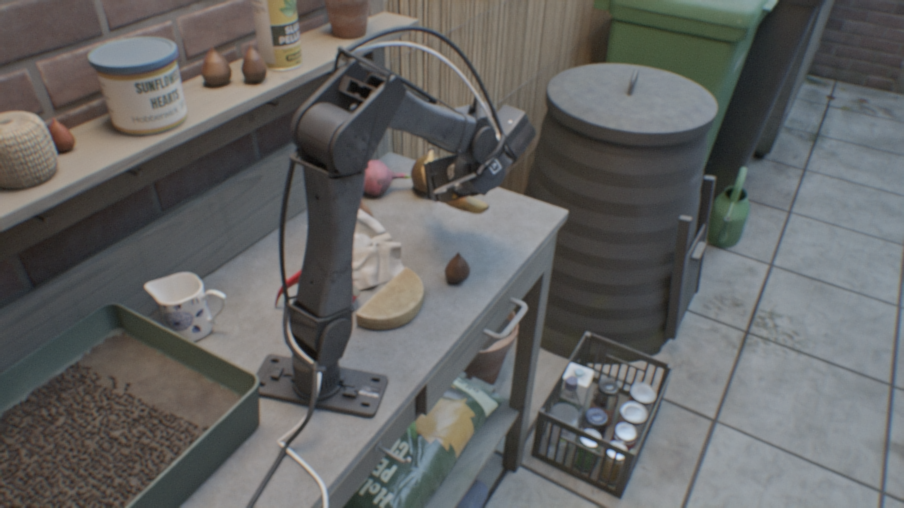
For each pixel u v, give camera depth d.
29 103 0.834
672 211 1.909
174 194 1.083
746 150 2.770
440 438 1.468
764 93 2.601
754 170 3.220
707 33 2.100
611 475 1.731
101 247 0.998
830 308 2.406
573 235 1.971
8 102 0.811
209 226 1.104
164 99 0.853
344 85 0.765
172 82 0.857
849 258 2.654
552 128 1.935
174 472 0.743
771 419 1.989
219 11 1.037
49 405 0.857
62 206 0.884
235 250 1.178
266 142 1.229
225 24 1.056
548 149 1.961
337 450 0.856
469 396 1.580
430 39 1.561
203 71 0.983
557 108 1.865
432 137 0.845
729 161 2.834
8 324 0.853
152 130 0.864
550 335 2.166
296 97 1.209
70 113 0.885
